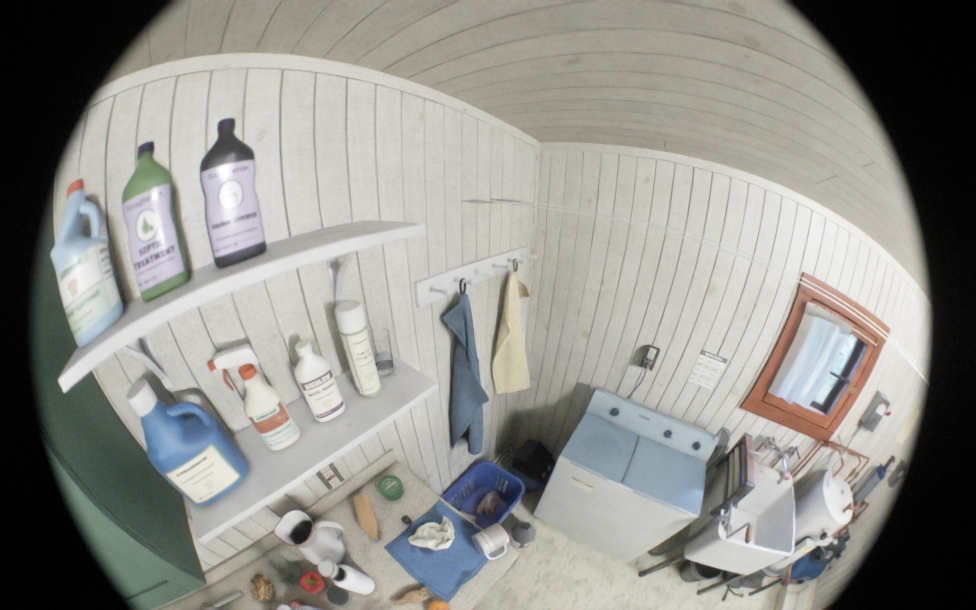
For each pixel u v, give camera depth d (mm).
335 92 414
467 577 616
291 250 351
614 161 952
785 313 670
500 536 693
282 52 257
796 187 432
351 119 481
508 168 1010
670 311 1056
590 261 1227
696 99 344
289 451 468
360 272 677
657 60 271
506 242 1180
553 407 1751
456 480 1619
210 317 388
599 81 435
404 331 875
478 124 794
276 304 514
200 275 283
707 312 937
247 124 306
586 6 187
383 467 965
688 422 1150
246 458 422
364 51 347
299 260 334
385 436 951
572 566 1204
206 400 404
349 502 824
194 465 267
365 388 628
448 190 814
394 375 724
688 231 876
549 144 1086
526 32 296
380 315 776
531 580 1149
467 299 987
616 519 1057
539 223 1307
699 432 1021
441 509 841
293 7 136
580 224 1182
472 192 902
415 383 698
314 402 520
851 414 385
